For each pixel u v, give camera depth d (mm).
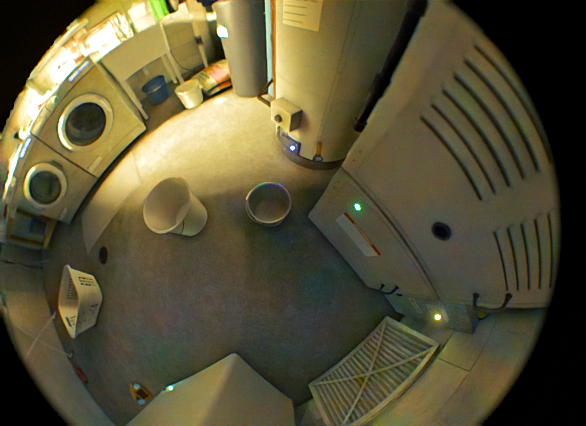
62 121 316
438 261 267
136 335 714
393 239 390
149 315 755
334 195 515
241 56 728
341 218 578
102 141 751
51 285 714
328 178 940
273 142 1001
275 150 986
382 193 330
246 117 1062
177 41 859
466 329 251
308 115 581
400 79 127
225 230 873
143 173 974
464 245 181
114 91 555
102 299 755
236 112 1079
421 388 264
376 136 244
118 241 859
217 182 938
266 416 384
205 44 1103
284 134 793
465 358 196
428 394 212
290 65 407
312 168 940
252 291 802
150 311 761
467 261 183
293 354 720
